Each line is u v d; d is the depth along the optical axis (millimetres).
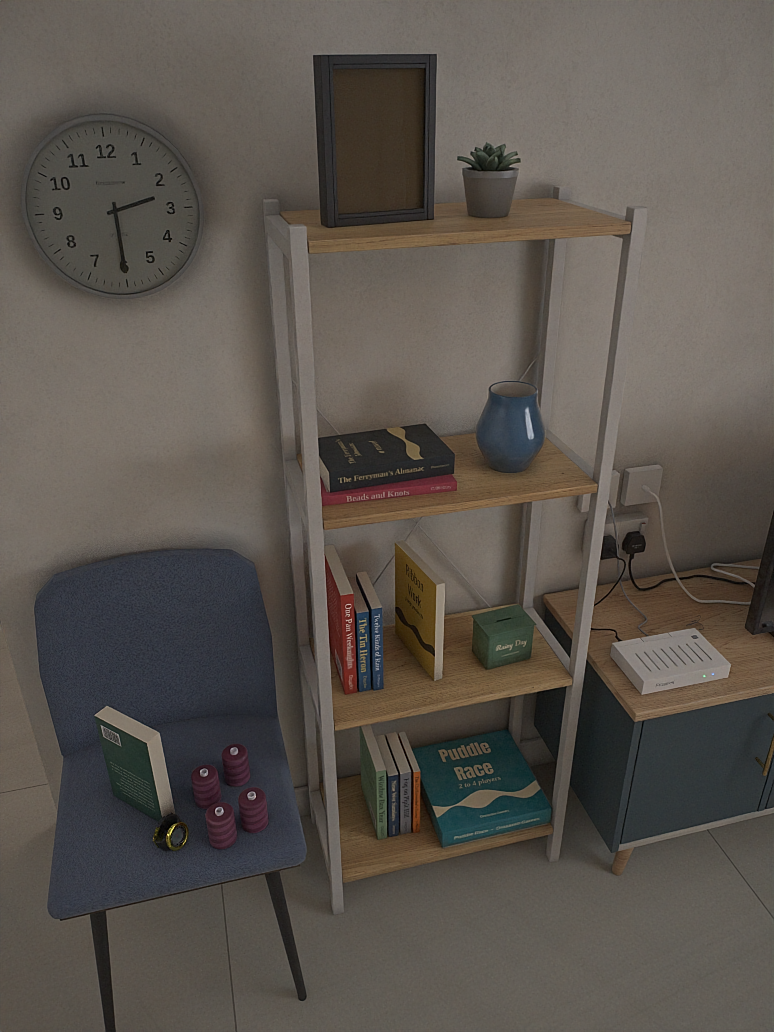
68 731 1662
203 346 1491
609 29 1415
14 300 1373
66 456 1520
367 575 1678
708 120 1536
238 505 1659
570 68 1429
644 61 1456
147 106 1291
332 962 1763
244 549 1710
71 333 1421
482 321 1609
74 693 1647
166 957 1777
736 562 2101
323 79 1146
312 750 1965
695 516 1991
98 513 1589
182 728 1737
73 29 1220
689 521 1993
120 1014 1670
